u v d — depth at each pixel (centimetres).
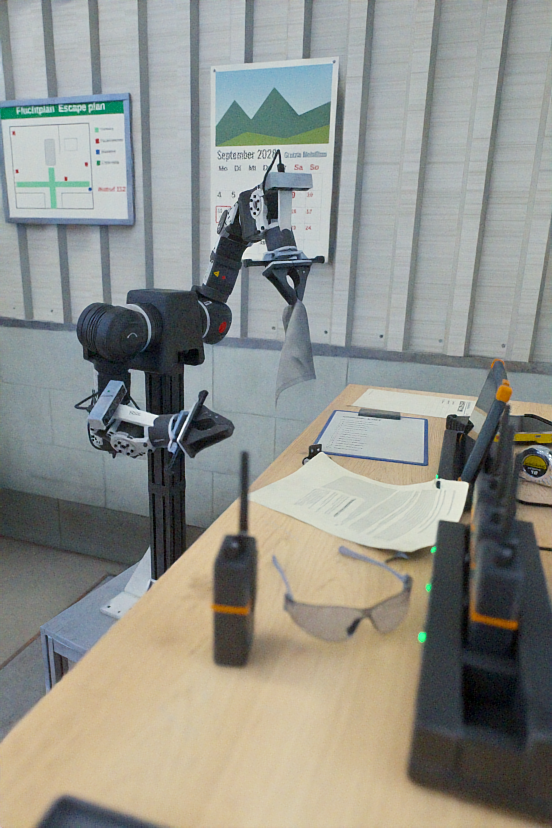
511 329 171.8
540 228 160.8
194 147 189.3
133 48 186.4
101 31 191.7
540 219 160.3
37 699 169.2
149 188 199.4
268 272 103.8
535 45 153.2
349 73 167.0
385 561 70.8
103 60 194.0
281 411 201.0
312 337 194.2
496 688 45.6
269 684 50.7
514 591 45.4
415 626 59.2
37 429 240.3
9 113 206.3
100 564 242.2
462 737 38.9
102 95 192.3
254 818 38.6
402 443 115.5
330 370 191.3
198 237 198.3
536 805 38.3
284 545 74.7
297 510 84.0
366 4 161.2
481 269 171.5
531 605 50.9
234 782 41.2
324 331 191.6
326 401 194.5
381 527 80.4
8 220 217.4
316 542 75.8
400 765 43.0
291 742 44.7
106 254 211.3
